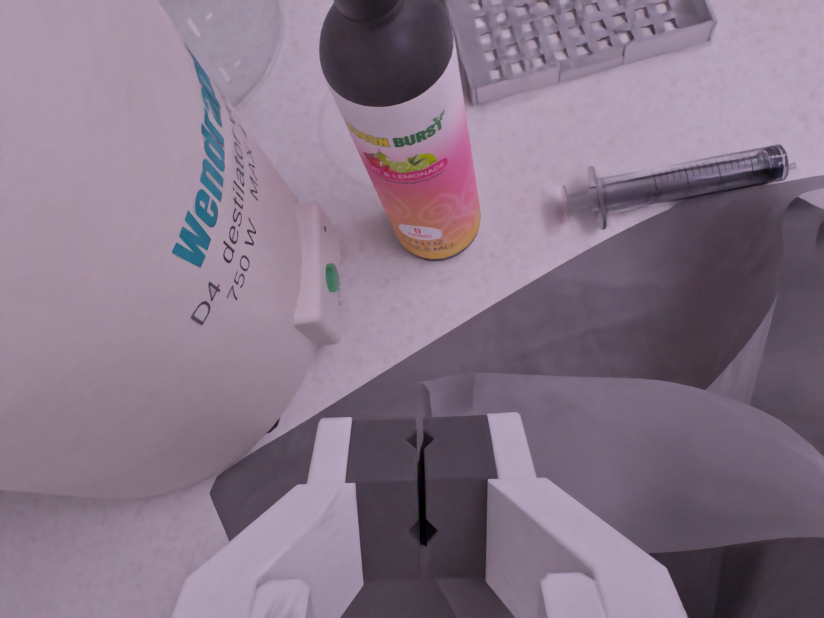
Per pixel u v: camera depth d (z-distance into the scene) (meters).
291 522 0.084
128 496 0.378
